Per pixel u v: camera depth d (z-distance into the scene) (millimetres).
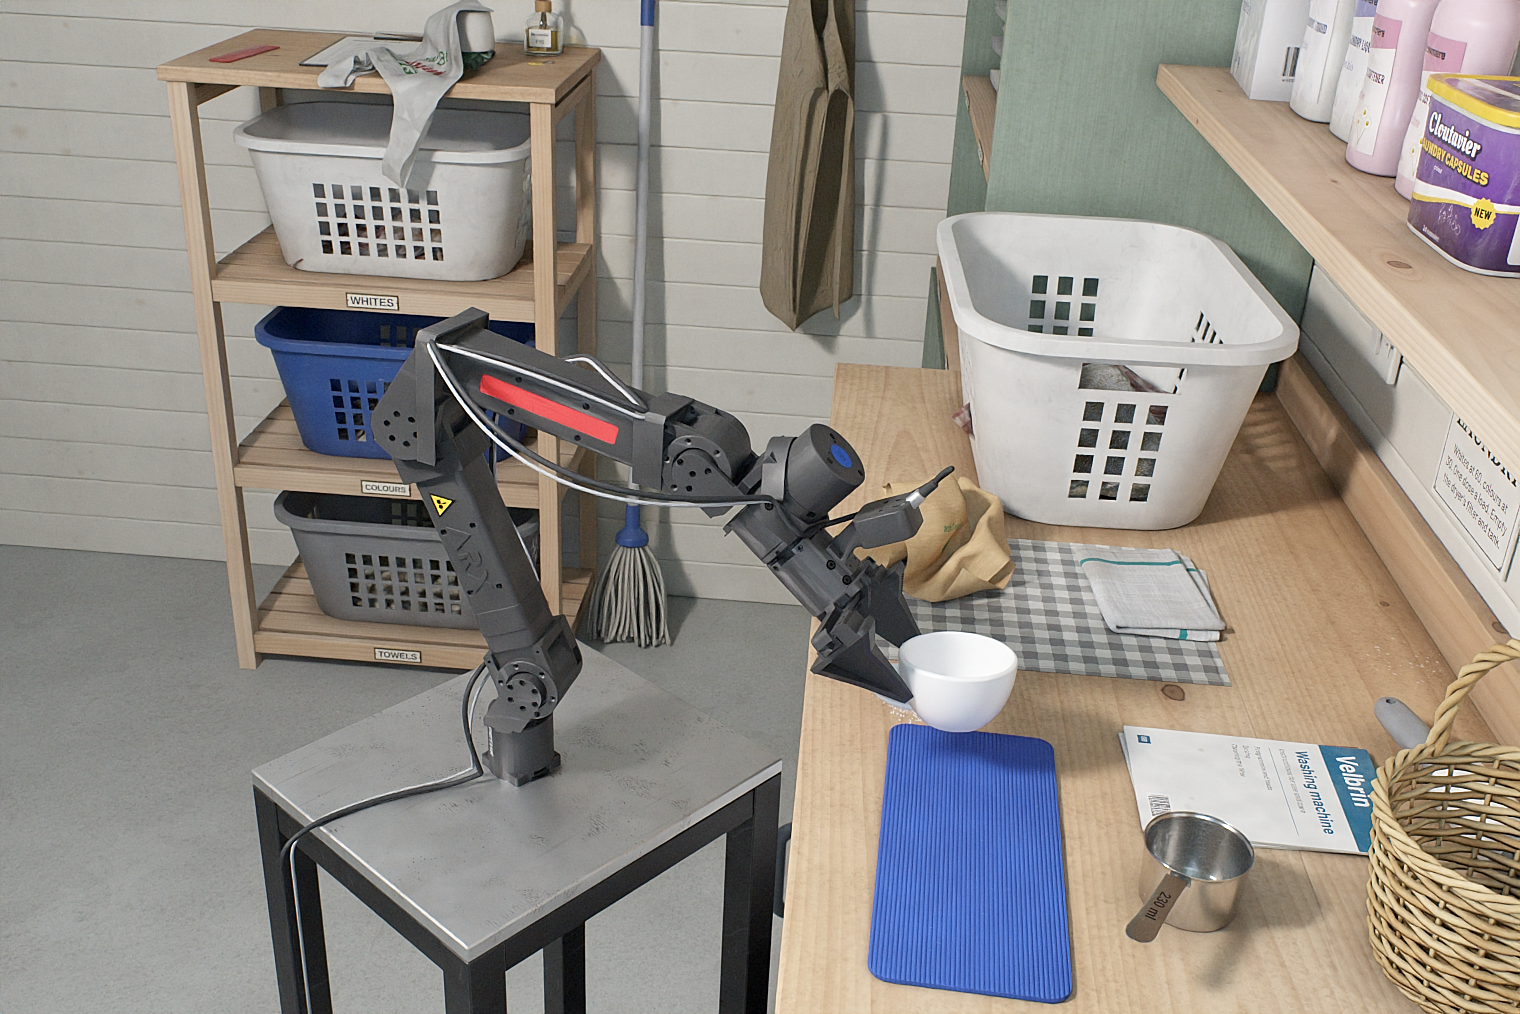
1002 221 1991
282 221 2702
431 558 2953
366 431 2865
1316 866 1165
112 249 3127
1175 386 2114
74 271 3155
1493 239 1083
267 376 3224
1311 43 1609
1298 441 1949
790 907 1097
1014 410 1623
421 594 3062
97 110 3002
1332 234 1186
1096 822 1204
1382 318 1051
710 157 2944
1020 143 1998
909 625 1275
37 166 3063
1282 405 2064
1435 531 1561
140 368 3240
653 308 3088
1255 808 1220
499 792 1371
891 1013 1006
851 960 1050
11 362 3259
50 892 2414
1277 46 1695
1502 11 1202
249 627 2988
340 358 2777
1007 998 1023
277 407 3114
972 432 1804
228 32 2915
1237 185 1999
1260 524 1718
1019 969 1043
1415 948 1011
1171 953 1070
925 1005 1014
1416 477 1630
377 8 2872
